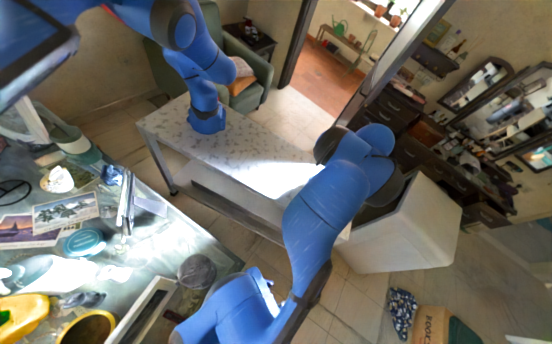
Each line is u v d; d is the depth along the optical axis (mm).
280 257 1506
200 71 658
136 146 1561
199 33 505
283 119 2383
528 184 1900
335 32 3491
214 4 1572
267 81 1906
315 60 3582
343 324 1416
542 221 3421
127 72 1552
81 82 1346
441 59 1621
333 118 2782
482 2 1336
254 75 1900
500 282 2237
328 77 3409
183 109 950
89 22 1194
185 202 1470
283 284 1414
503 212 1768
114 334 427
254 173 902
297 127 2396
